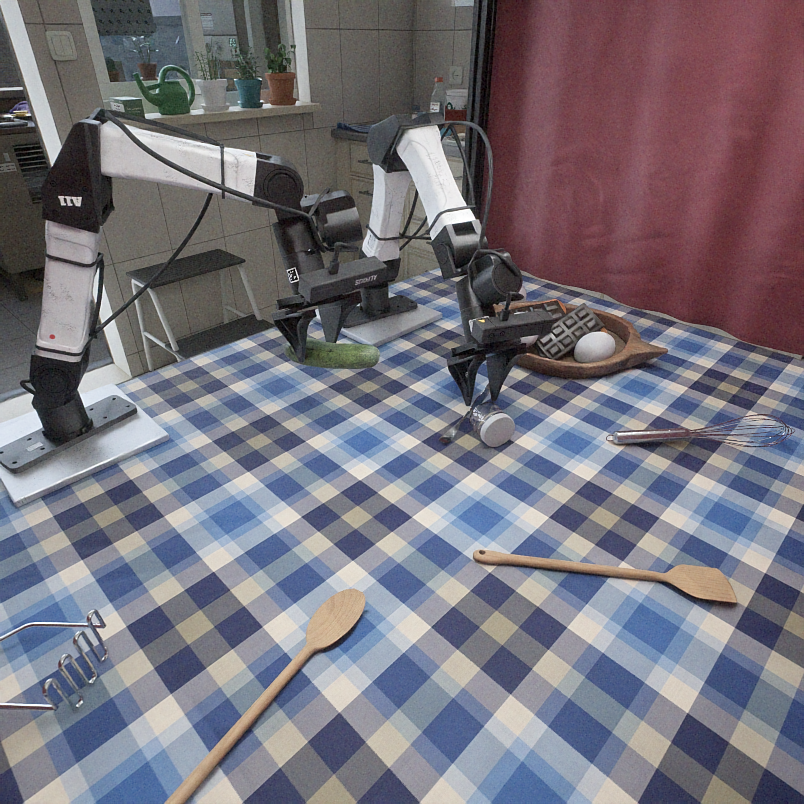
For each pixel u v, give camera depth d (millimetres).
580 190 1322
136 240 2265
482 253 845
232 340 2249
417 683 553
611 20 1138
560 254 1420
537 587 651
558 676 560
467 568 673
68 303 750
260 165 708
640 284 1299
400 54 2870
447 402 980
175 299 2486
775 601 636
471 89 1360
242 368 1077
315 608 625
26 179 3109
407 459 847
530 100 1326
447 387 1022
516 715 527
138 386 1020
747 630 605
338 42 2585
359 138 2626
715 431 860
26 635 596
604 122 1230
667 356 1126
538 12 1233
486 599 636
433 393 1005
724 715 528
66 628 603
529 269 1513
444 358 1115
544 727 518
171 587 648
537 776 484
